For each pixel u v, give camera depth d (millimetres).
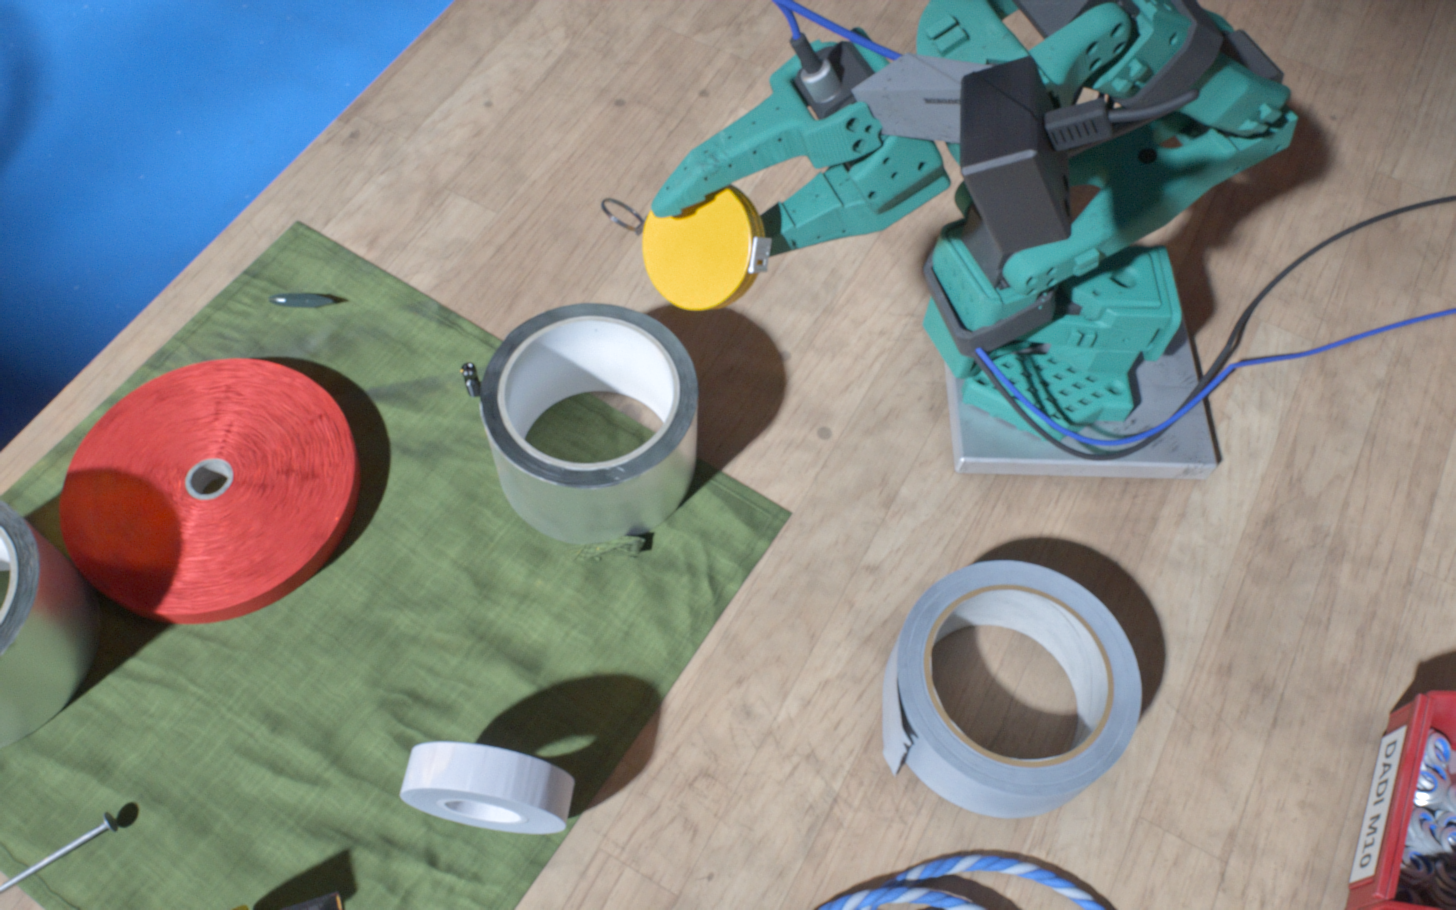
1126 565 613
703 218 449
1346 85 792
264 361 647
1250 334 688
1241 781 558
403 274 701
